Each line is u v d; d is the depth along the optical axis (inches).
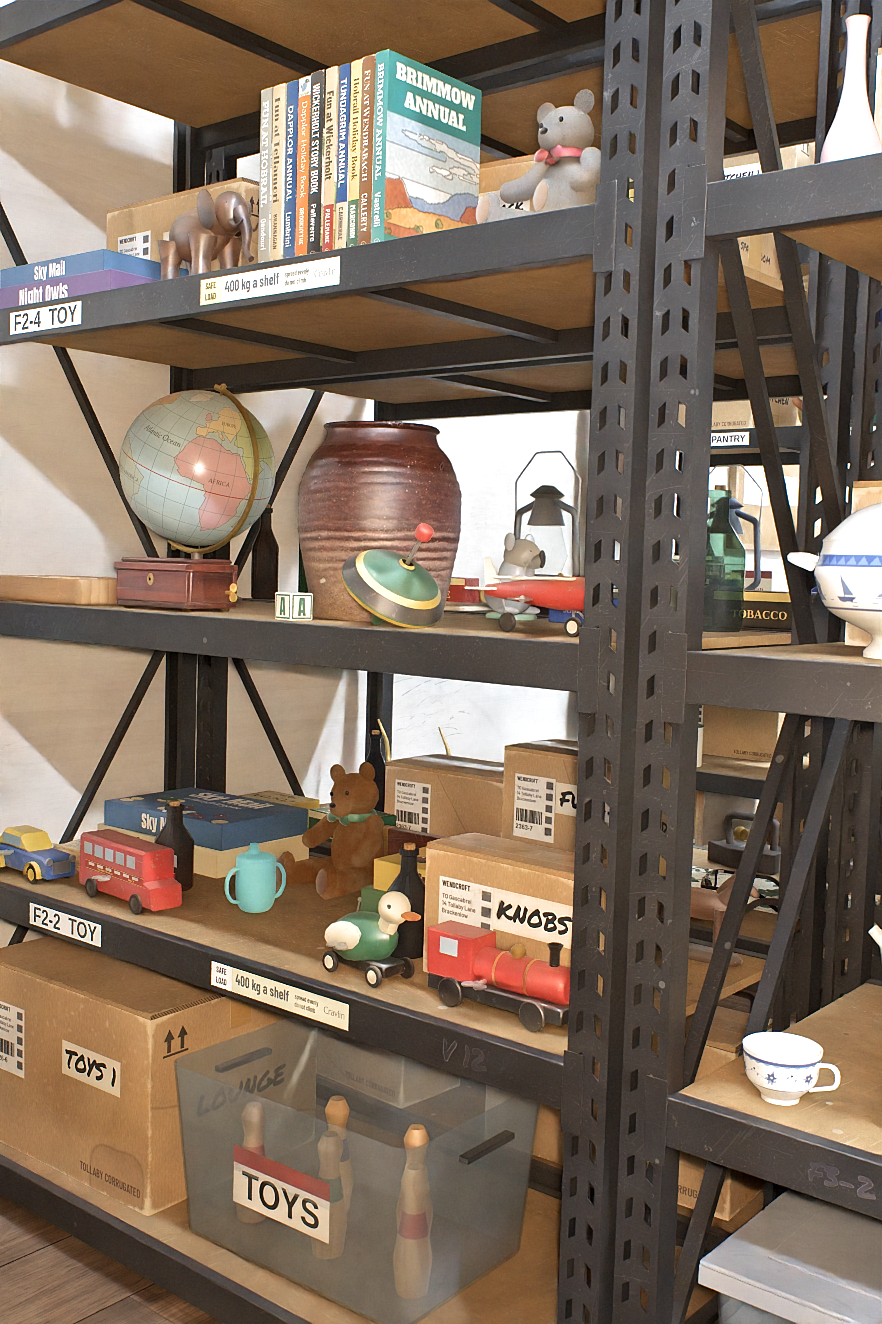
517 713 157.30
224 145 108.38
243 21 87.34
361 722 136.22
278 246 74.95
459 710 148.66
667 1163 58.90
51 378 105.25
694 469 56.48
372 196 69.95
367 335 91.71
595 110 102.30
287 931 82.60
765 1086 57.40
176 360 106.02
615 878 59.54
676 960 58.25
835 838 75.88
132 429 98.21
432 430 78.13
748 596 84.14
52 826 108.20
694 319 55.97
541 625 78.89
